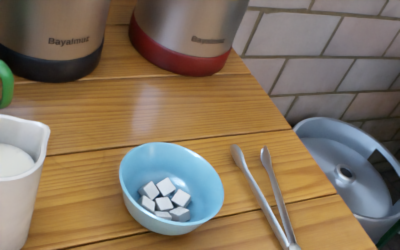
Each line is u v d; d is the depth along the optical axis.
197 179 0.549
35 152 0.424
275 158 0.662
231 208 0.584
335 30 1.228
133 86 0.656
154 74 0.685
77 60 0.601
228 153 0.638
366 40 1.308
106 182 0.547
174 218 0.528
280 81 1.300
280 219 0.599
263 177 0.632
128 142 0.593
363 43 1.314
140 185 0.542
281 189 0.630
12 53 0.575
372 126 1.721
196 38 0.657
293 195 0.631
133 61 0.688
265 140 0.677
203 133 0.645
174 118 0.644
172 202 0.543
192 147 0.623
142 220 0.491
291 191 0.634
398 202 1.413
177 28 0.648
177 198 0.540
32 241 0.477
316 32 1.201
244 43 1.130
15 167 0.409
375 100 1.585
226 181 0.607
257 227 0.579
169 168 0.553
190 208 0.547
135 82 0.662
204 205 0.539
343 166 1.385
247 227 0.574
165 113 0.644
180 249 0.526
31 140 0.417
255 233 0.573
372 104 1.598
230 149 0.632
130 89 0.651
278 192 0.611
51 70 0.594
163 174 0.555
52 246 0.480
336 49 1.287
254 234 0.571
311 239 0.596
